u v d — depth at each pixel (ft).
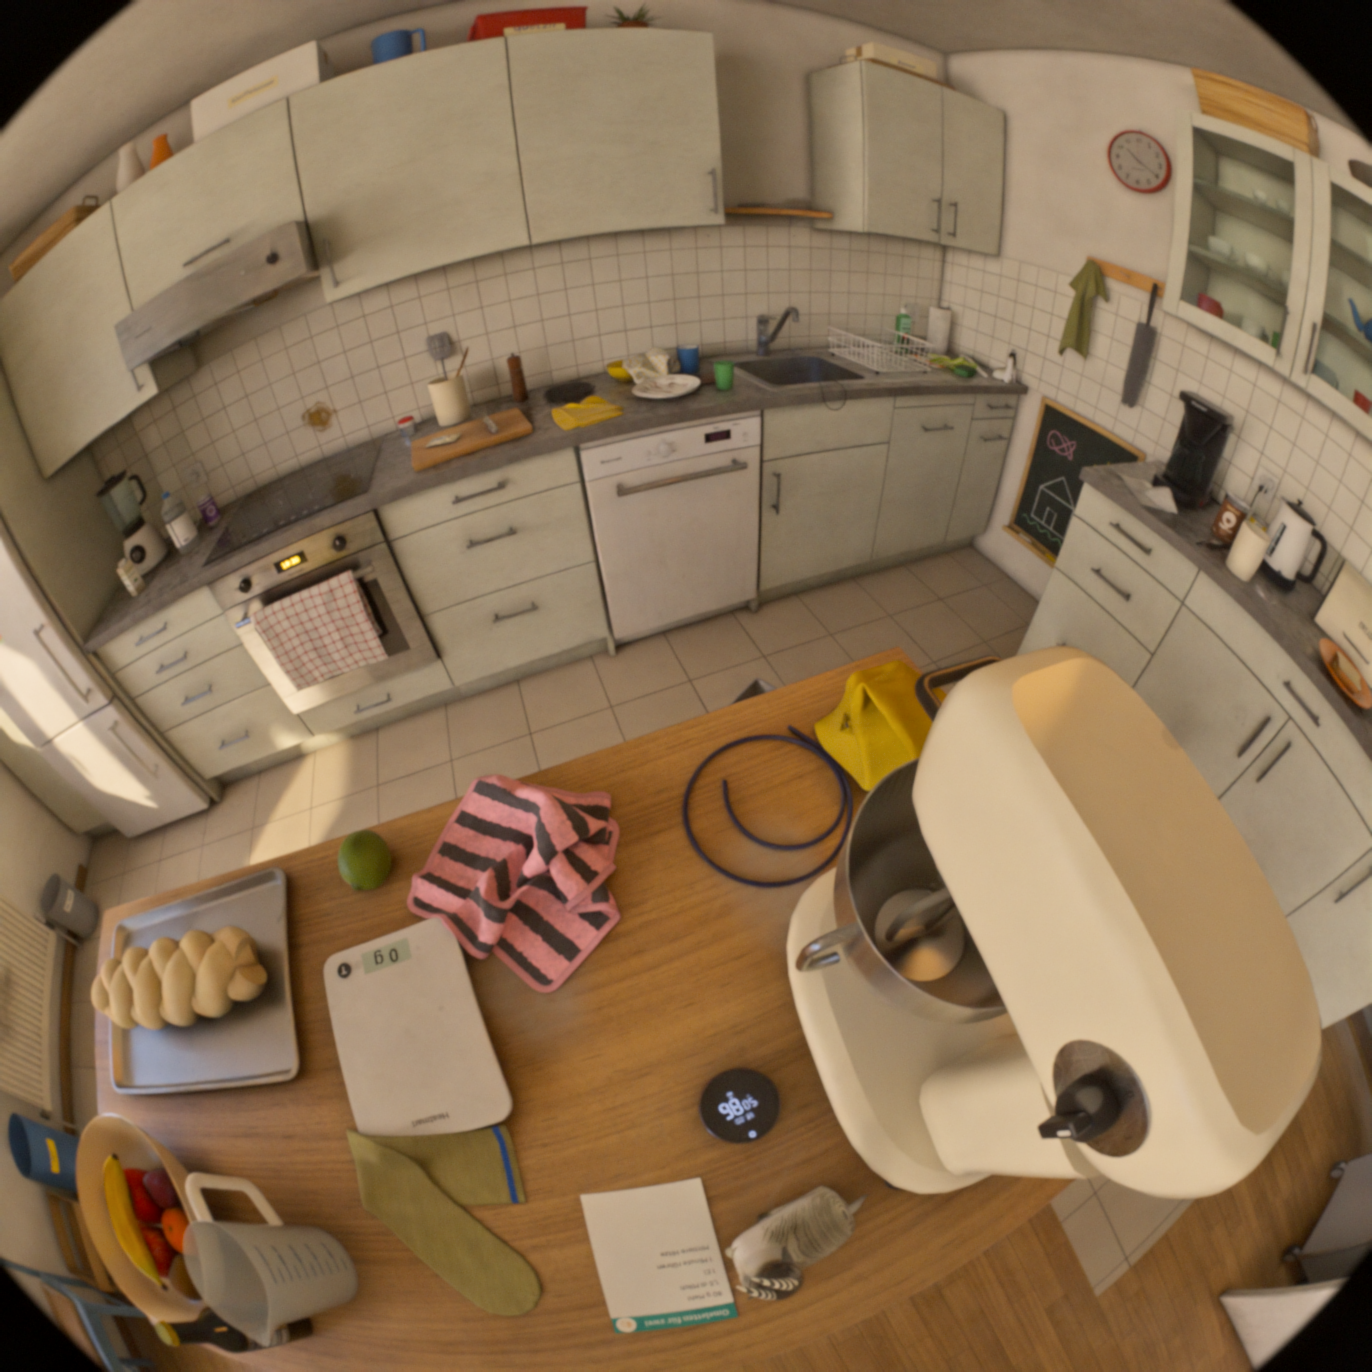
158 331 2.383
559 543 5.407
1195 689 3.502
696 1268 0.927
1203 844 0.526
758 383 5.249
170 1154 0.803
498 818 1.940
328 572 4.463
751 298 5.807
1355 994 1.452
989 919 0.762
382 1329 0.661
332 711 5.616
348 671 5.059
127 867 4.812
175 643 4.108
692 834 1.870
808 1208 0.955
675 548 5.945
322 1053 1.334
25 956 2.613
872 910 1.459
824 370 6.138
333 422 5.011
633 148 3.321
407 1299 0.773
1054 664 0.779
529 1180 1.119
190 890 1.716
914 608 7.171
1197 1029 0.367
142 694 4.207
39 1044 2.160
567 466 4.852
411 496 4.425
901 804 1.431
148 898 1.661
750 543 6.273
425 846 1.895
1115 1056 0.457
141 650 3.914
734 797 1.977
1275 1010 0.330
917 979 1.337
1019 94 2.873
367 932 1.655
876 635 6.842
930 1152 1.018
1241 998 0.366
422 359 4.991
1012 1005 0.709
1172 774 0.611
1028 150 3.472
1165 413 3.986
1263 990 0.358
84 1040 2.956
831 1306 0.797
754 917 1.668
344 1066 1.269
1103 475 3.857
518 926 1.673
